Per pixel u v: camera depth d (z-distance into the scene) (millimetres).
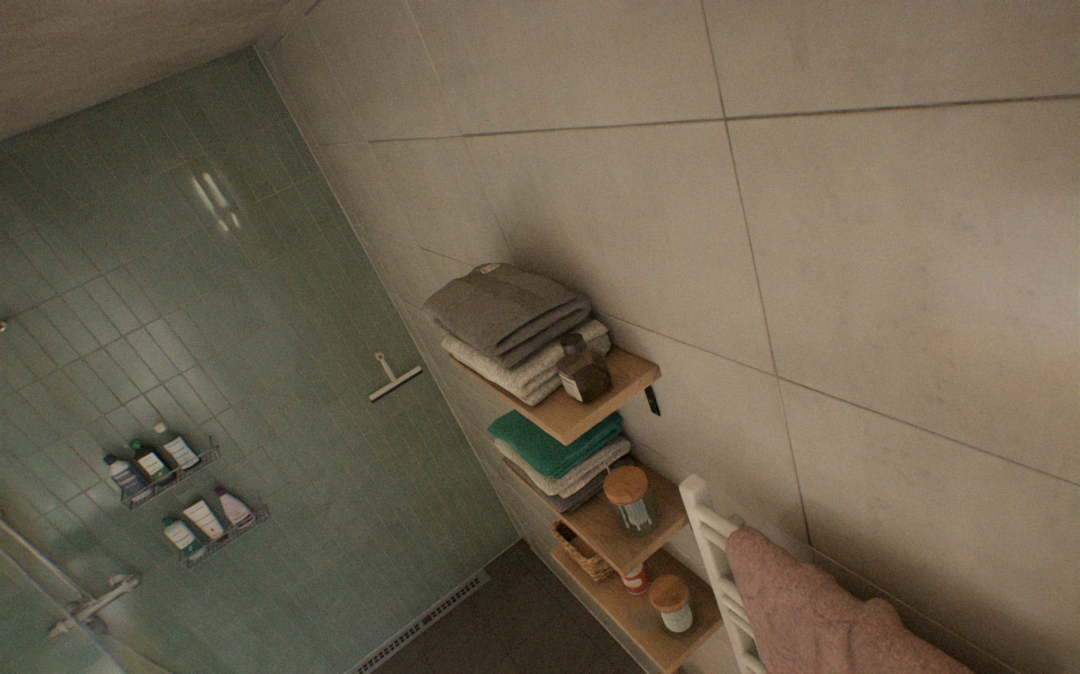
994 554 579
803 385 673
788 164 529
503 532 3110
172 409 2177
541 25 706
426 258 1695
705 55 538
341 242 2319
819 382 648
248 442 2343
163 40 1261
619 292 899
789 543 893
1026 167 383
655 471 1164
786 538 892
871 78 431
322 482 2540
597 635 2550
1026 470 501
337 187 2162
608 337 989
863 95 442
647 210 732
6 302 1863
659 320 849
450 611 2936
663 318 837
